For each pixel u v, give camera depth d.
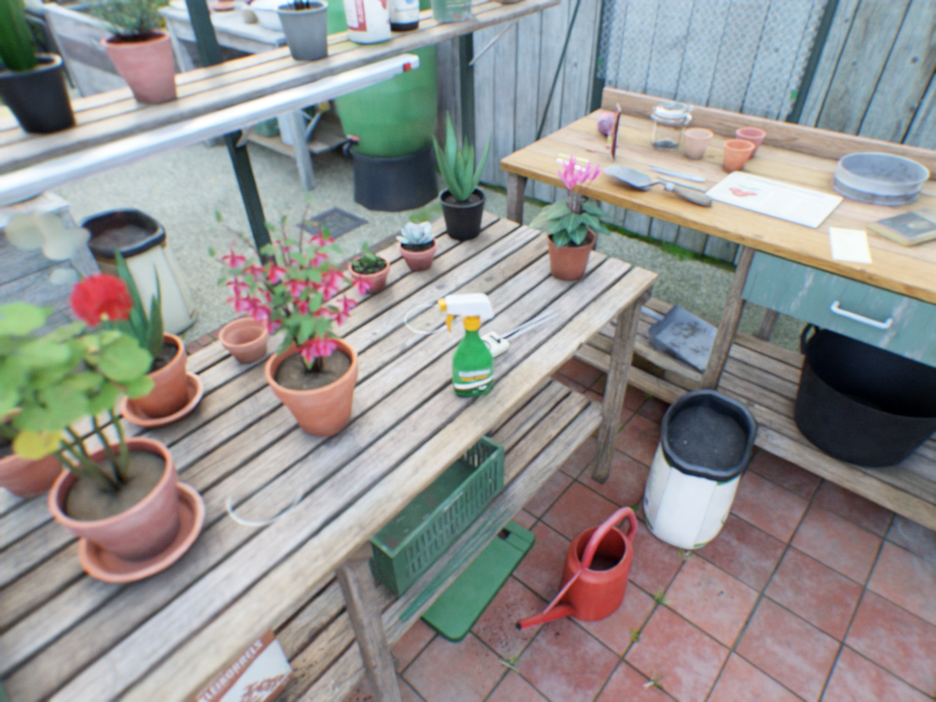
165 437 1.150
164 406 1.157
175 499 0.935
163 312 2.591
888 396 1.912
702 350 2.184
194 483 1.064
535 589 1.740
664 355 2.172
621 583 1.593
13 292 2.131
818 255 1.421
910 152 1.696
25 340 0.717
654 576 1.760
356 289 1.517
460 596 1.699
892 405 1.907
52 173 0.834
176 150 4.413
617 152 1.926
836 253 1.424
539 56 3.077
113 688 0.808
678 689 1.528
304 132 3.817
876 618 1.653
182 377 1.158
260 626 0.864
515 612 1.690
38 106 0.877
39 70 0.853
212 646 0.845
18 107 0.873
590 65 2.922
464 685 1.549
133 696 0.800
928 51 2.094
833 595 1.704
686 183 1.712
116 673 0.823
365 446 1.123
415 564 1.413
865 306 1.406
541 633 1.644
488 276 1.544
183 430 1.163
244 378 1.272
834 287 1.430
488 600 1.689
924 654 1.581
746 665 1.568
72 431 0.826
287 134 3.815
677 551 1.819
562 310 1.422
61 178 0.843
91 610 0.895
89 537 0.845
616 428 1.868
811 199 1.621
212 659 0.832
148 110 0.976
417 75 3.138
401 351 1.327
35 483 1.030
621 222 3.242
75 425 1.183
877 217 1.548
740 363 2.126
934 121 2.176
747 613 1.671
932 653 1.582
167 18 3.895
